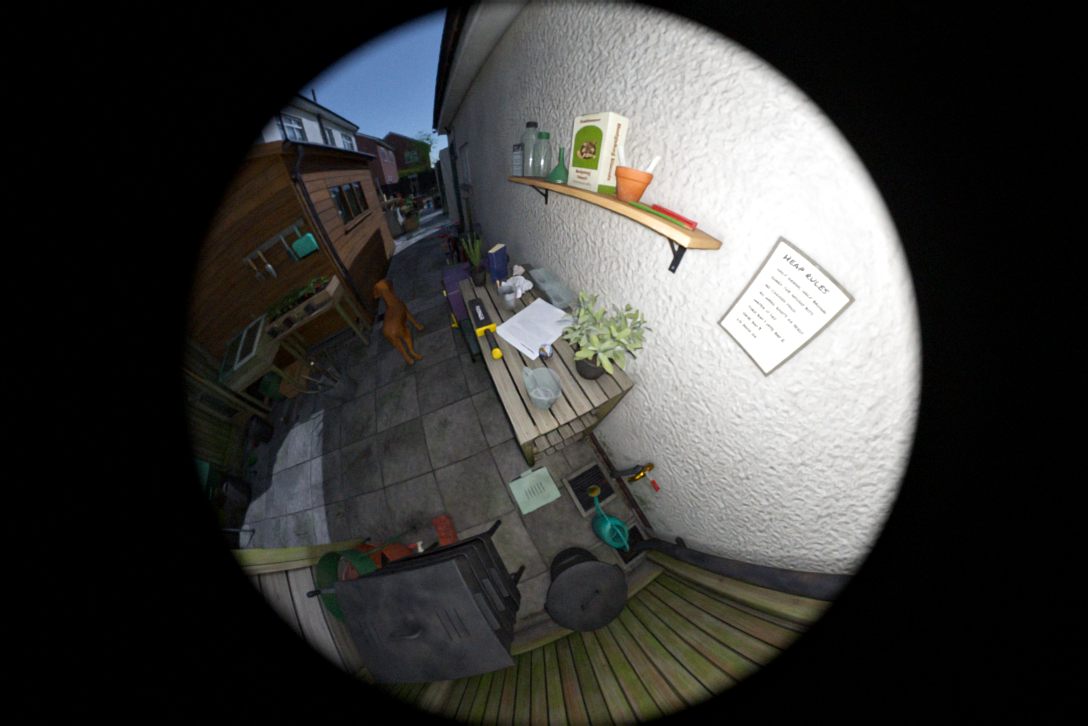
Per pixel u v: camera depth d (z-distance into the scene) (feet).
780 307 0.680
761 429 0.965
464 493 3.544
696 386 1.493
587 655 1.014
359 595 0.657
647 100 0.622
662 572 2.187
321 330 4.856
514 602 1.483
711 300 1.124
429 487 3.494
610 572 1.920
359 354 5.373
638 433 2.565
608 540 2.624
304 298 3.415
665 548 2.188
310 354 4.338
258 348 2.280
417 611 0.748
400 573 0.942
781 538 0.696
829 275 0.366
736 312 0.964
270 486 2.053
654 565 2.462
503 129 2.311
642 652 0.792
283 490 2.213
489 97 2.025
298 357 3.873
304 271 3.218
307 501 2.386
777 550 0.699
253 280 1.949
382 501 3.067
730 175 0.593
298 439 3.241
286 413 3.555
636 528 3.254
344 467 3.263
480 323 2.437
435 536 2.889
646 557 2.818
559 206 2.212
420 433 4.191
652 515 2.790
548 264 3.172
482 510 3.380
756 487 1.008
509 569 2.691
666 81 0.426
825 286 0.403
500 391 1.984
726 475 1.317
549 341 2.409
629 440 2.843
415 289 7.617
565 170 1.489
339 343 5.590
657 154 0.883
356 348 5.516
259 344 2.326
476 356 5.650
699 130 0.548
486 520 3.267
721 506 1.387
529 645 1.391
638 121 0.798
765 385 0.900
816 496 0.502
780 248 0.557
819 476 0.510
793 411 0.720
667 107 0.573
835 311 0.387
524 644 1.428
